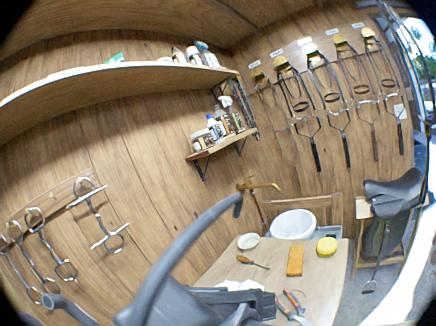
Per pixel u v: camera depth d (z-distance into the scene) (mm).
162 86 591
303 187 1320
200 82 733
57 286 171
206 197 742
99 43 399
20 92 98
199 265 631
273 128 1283
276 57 910
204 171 760
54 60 247
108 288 328
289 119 1107
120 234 393
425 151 1024
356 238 864
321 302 276
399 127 544
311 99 939
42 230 221
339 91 824
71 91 264
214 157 827
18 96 96
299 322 248
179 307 62
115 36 453
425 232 390
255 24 855
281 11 689
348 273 822
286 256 544
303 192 1337
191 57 671
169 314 57
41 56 185
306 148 1173
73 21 213
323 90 899
